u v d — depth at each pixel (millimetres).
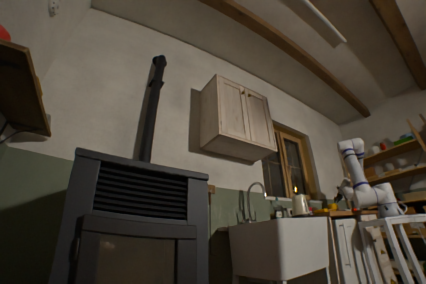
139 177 691
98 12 1705
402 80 2533
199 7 1804
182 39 2159
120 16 1828
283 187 2303
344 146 1836
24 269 778
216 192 1590
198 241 697
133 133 1426
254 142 1619
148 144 1342
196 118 1799
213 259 1336
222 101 1620
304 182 2539
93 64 1462
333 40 2058
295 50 2084
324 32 1977
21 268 774
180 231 647
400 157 2613
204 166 1634
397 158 2649
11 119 858
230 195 1648
